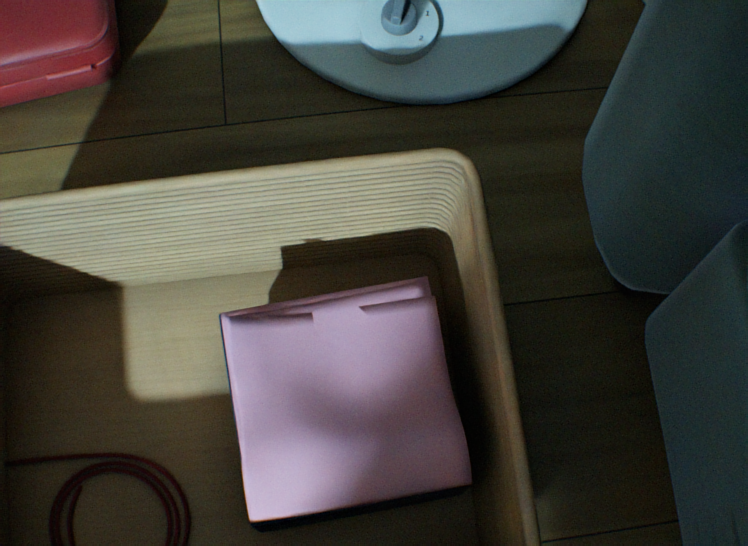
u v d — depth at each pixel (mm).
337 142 812
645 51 484
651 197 522
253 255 743
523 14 829
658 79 471
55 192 622
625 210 563
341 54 821
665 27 451
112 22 787
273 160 806
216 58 839
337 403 632
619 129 545
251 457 608
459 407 733
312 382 639
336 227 718
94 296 761
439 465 606
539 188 799
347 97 826
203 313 757
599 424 733
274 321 653
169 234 693
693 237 526
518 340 755
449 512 706
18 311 756
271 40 846
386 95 814
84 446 720
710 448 529
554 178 802
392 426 618
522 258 778
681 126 458
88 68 784
